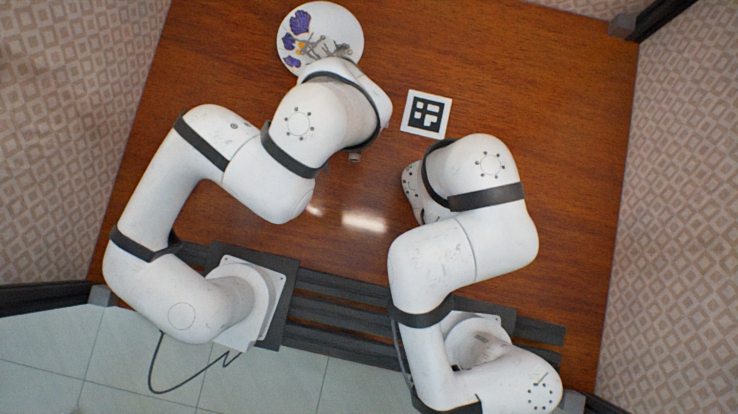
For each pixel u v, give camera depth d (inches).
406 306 16.14
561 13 33.80
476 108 32.50
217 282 20.77
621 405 26.80
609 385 28.39
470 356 22.64
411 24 33.31
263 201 15.85
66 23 22.90
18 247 23.08
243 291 22.96
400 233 31.04
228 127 16.03
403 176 25.60
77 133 25.85
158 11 31.58
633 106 32.72
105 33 26.28
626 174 31.78
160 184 16.64
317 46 32.51
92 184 28.46
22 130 21.61
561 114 32.62
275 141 14.96
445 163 17.14
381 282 30.53
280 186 15.50
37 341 56.77
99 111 27.47
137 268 17.57
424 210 22.52
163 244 18.97
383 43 33.03
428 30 33.28
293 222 30.95
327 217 31.07
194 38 32.69
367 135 19.80
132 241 17.14
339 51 31.98
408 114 32.28
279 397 56.64
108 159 29.63
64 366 56.44
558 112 32.63
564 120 32.56
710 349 21.31
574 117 32.61
